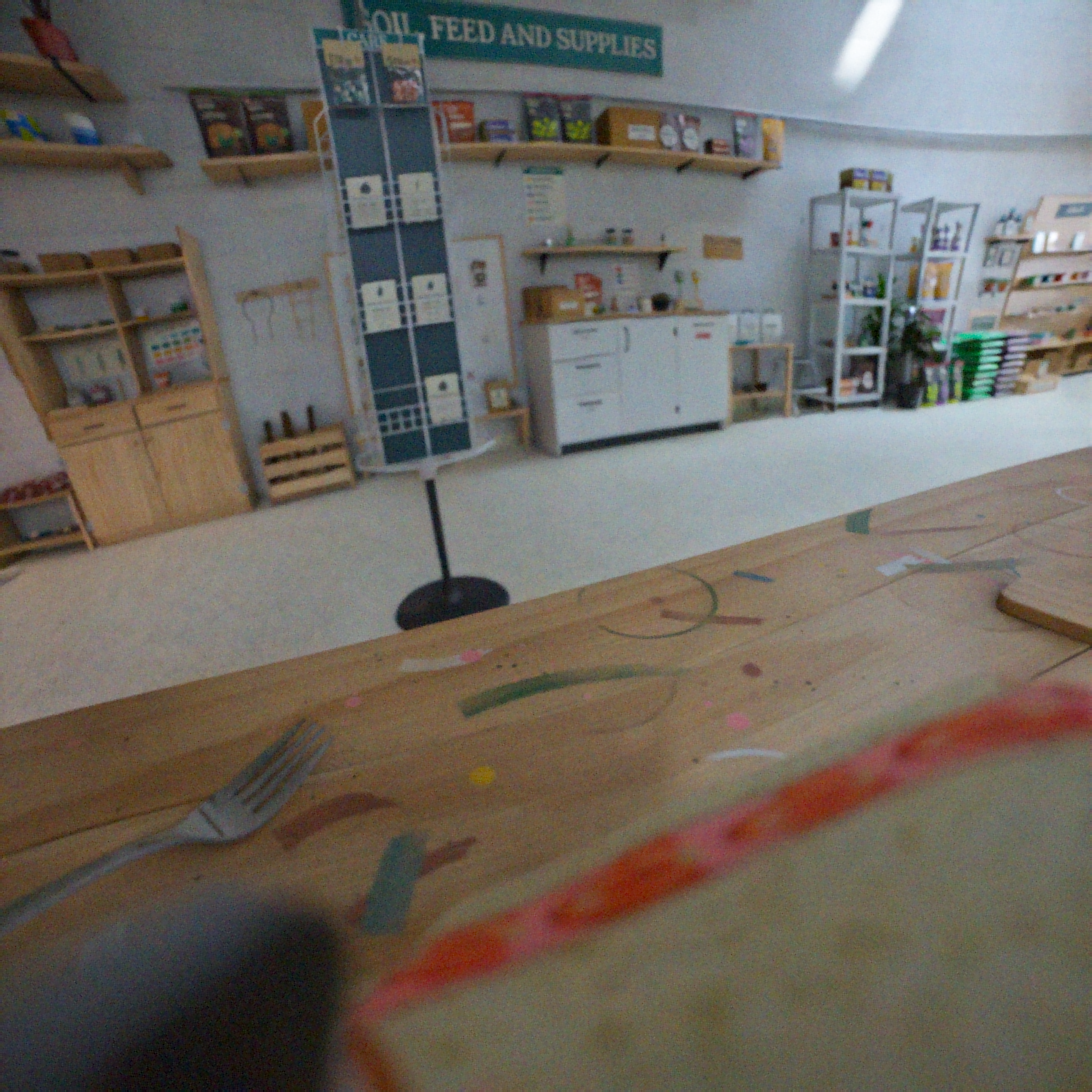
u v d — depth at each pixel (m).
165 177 2.428
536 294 3.203
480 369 3.486
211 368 2.643
